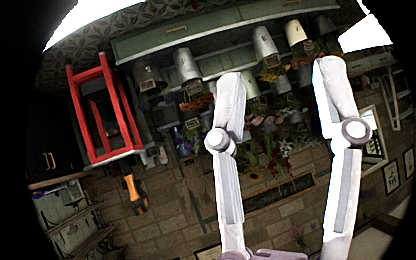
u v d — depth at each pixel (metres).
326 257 0.052
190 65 1.260
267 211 2.137
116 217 1.979
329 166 2.206
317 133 1.999
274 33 1.509
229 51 1.509
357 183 0.054
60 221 1.371
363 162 2.236
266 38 1.307
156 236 2.021
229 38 1.360
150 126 2.015
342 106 0.064
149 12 1.057
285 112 1.740
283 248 2.157
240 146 1.946
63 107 1.525
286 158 1.780
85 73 1.123
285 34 1.553
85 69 1.350
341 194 0.054
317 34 1.399
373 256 1.748
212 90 1.550
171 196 2.035
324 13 1.345
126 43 1.168
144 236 2.007
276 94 1.635
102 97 1.326
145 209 1.282
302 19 1.384
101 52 1.146
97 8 0.189
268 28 1.388
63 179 1.251
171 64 1.453
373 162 2.252
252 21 1.234
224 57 1.506
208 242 2.073
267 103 1.640
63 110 1.523
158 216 2.022
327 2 1.305
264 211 2.133
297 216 2.170
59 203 1.444
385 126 2.293
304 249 2.184
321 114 0.078
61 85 1.389
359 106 2.248
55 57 1.028
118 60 1.166
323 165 2.199
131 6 0.948
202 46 1.343
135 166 1.998
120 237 1.982
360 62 1.753
